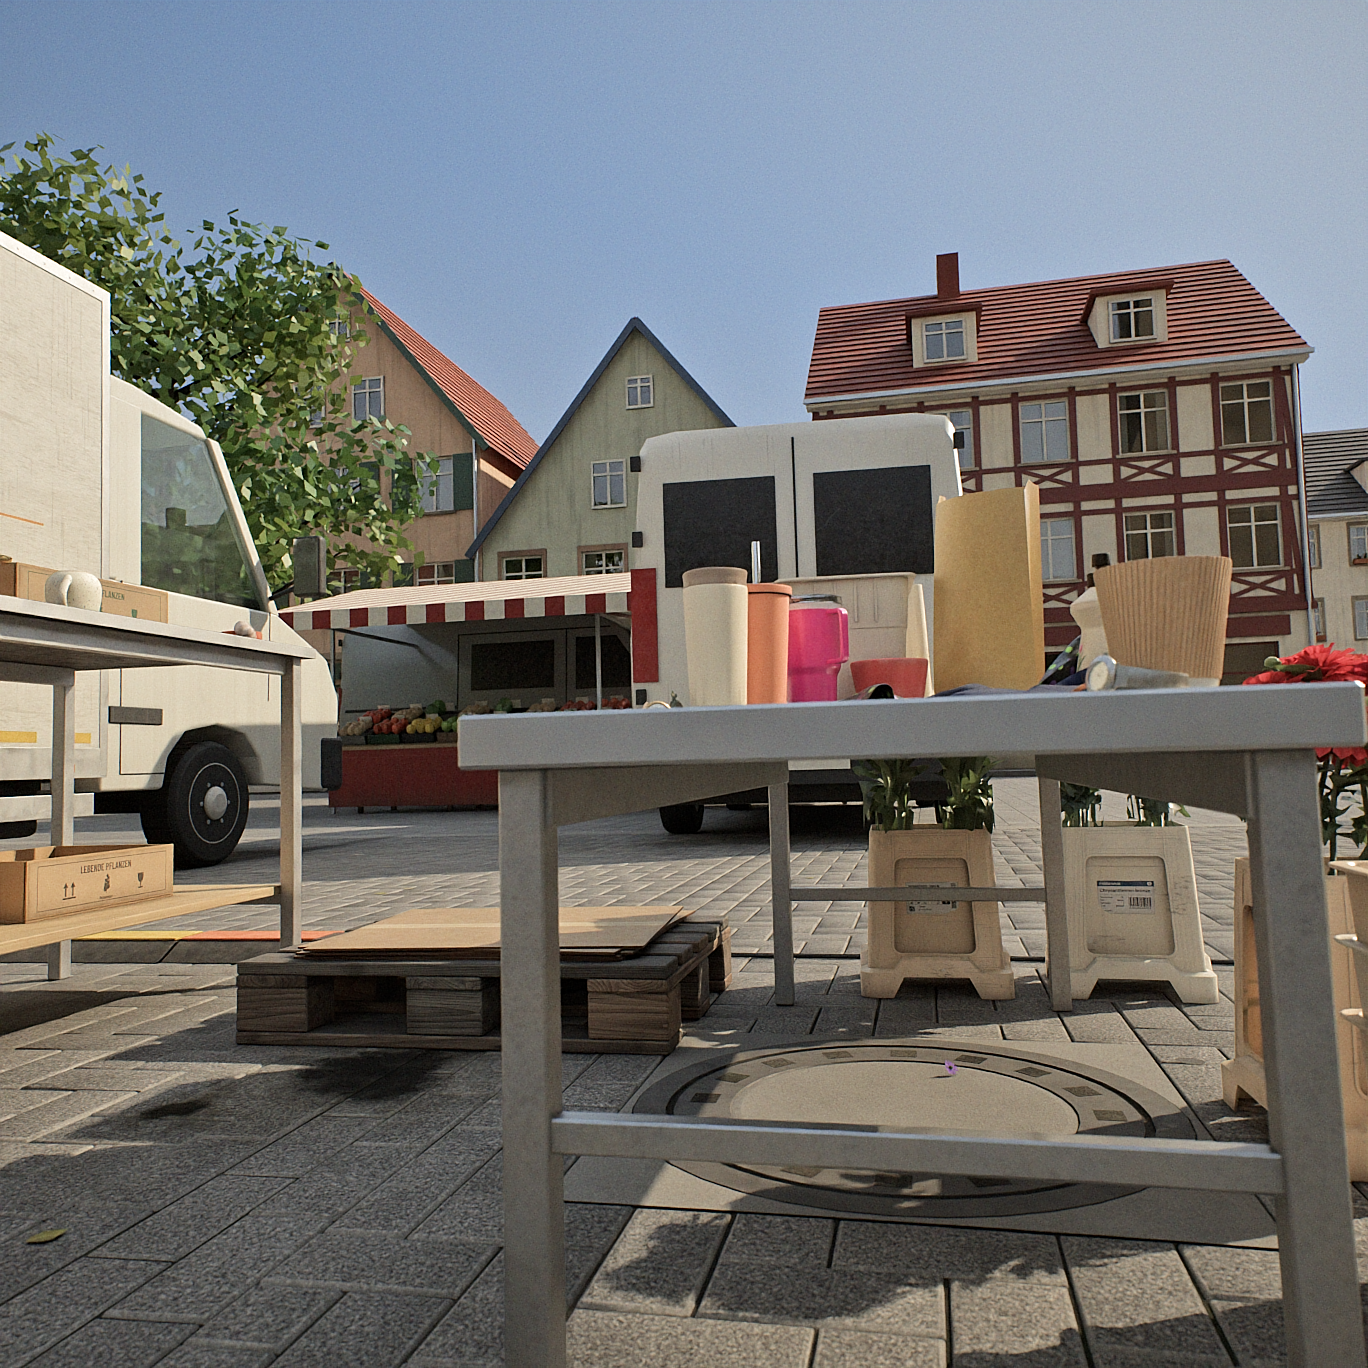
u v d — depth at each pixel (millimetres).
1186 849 2147
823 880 4349
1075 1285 1013
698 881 4446
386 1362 914
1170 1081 1634
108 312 5156
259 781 6314
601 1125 796
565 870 5093
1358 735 681
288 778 2598
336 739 7091
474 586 13029
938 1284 1017
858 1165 756
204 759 5829
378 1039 1927
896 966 2213
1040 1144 733
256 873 5403
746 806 10590
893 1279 1028
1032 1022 1981
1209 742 698
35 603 1841
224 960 2854
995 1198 1208
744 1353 910
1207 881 4012
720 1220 1168
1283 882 705
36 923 2048
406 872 5202
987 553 1565
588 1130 798
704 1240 1121
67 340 4908
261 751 6303
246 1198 1277
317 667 6916
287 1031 1968
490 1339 943
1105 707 713
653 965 1840
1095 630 1182
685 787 1274
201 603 5840
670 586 6425
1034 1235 1116
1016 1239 1108
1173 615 862
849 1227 1143
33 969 2858
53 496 4785
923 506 6218
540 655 14387
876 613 1615
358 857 6202
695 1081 1688
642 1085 1661
